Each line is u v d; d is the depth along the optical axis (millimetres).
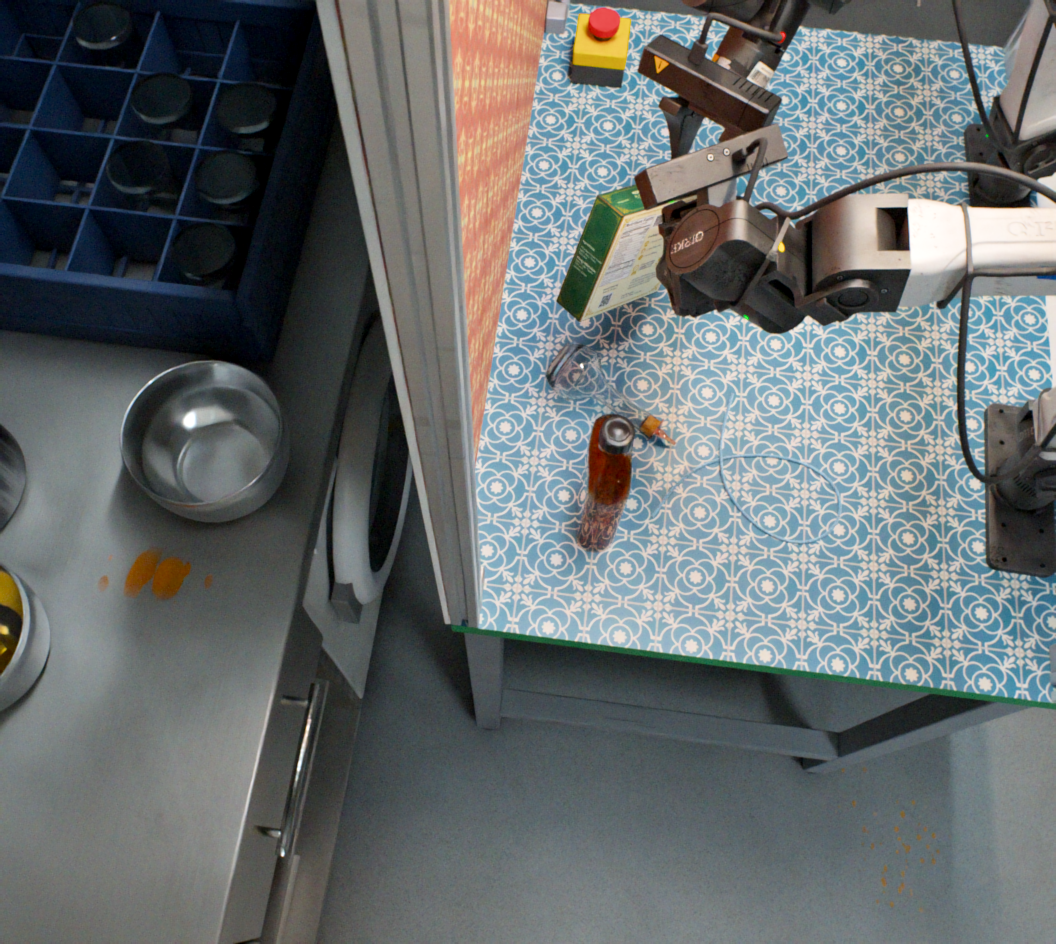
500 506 1079
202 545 983
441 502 693
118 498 1002
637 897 1695
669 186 780
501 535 1067
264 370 1058
